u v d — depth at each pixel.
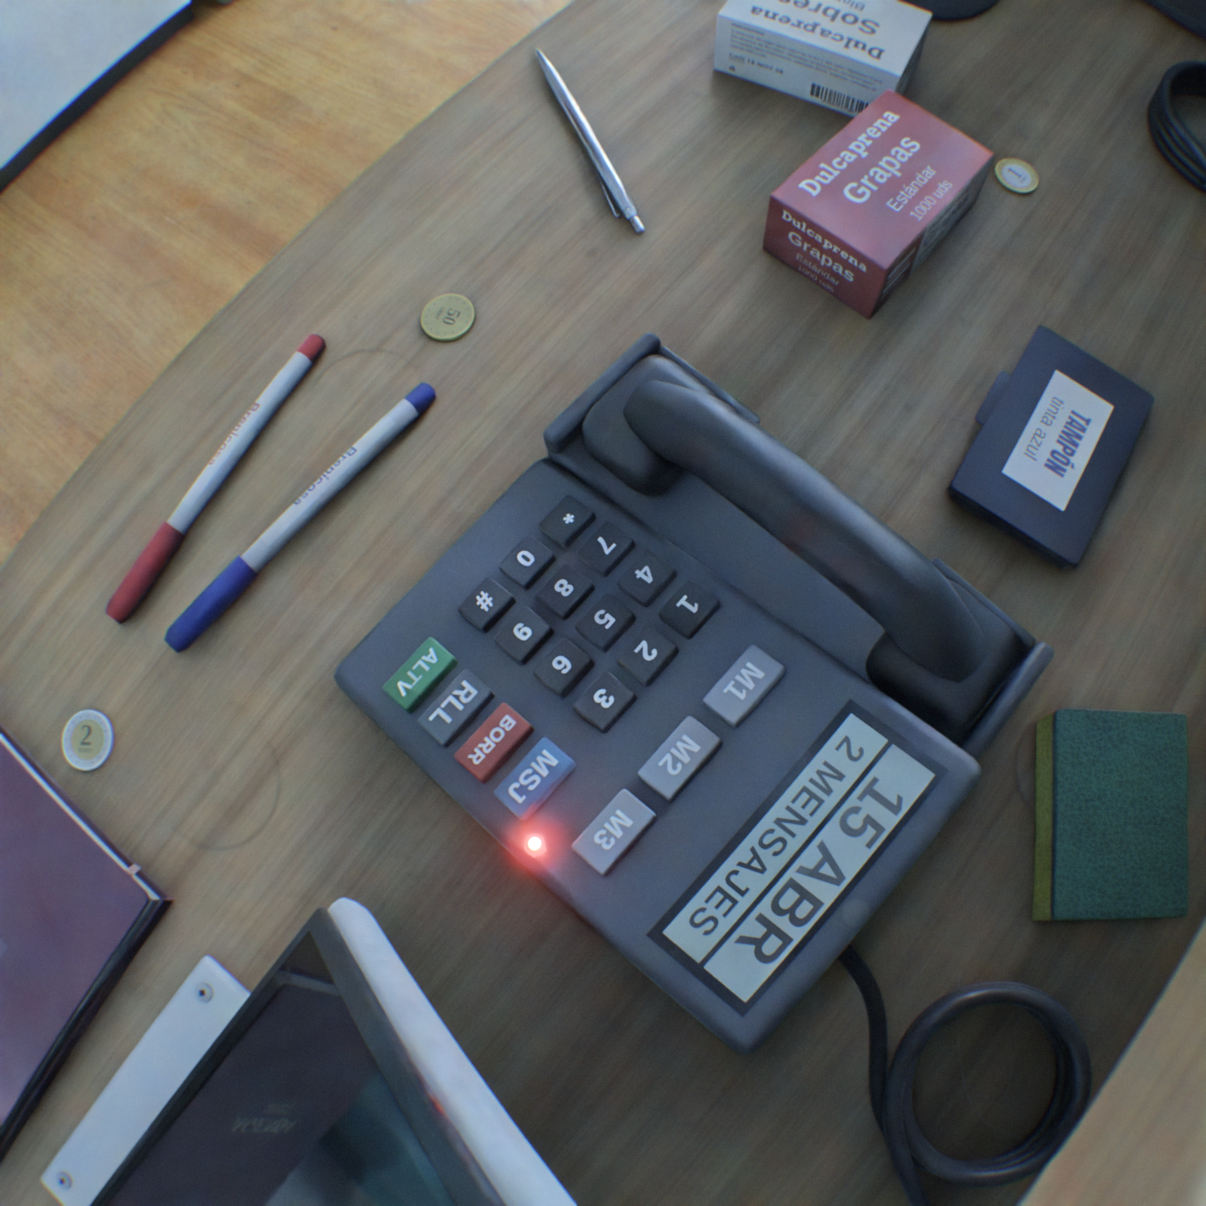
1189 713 0.380
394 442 0.415
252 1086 0.273
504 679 0.354
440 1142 0.206
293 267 0.442
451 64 1.419
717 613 0.349
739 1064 0.345
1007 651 0.338
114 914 0.342
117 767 0.376
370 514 0.406
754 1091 0.342
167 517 0.407
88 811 0.371
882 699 0.325
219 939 0.357
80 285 1.315
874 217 0.399
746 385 0.421
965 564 0.398
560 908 0.362
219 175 1.365
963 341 0.428
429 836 0.369
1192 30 0.500
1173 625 0.390
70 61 1.273
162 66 1.450
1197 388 0.423
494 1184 0.193
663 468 0.362
